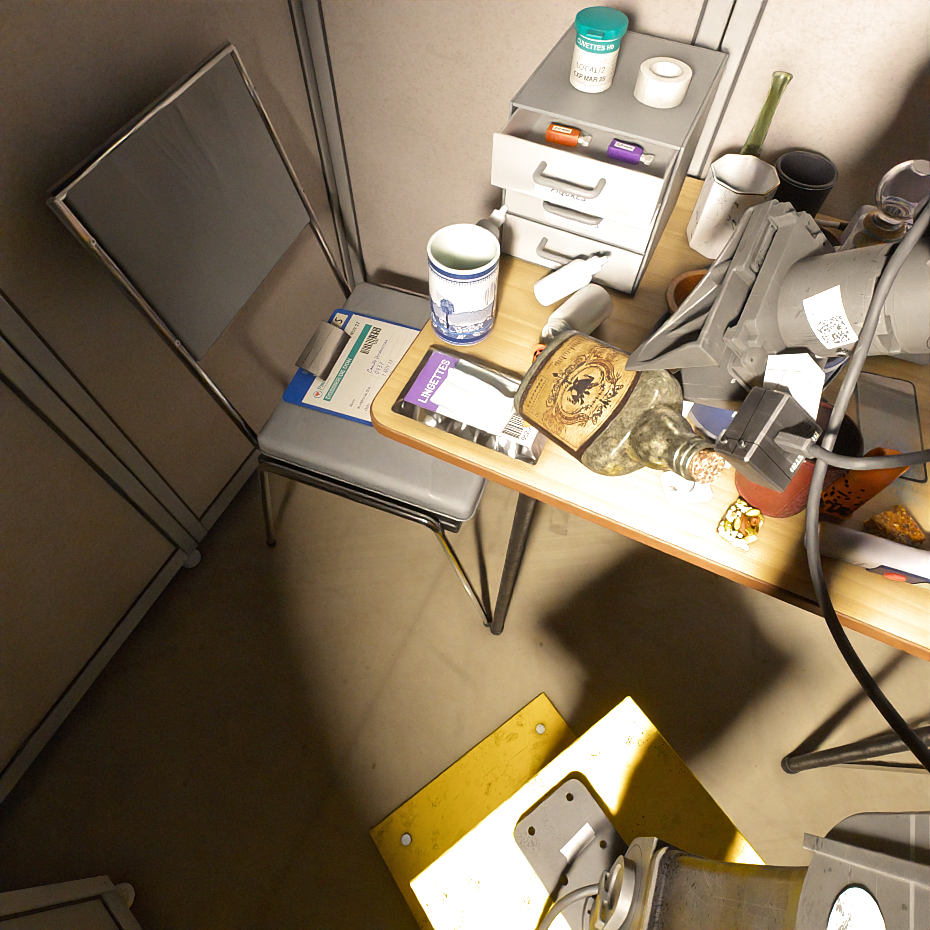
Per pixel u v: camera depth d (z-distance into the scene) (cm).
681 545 58.1
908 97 75.3
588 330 68.6
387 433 65.4
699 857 31.8
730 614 130.0
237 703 118.9
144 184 75.2
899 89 75.0
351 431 97.9
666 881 32.0
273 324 127.8
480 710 119.0
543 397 46.8
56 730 112.4
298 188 100.6
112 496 103.5
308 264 131.3
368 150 117.8
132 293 76.2
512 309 74.1
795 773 112.5
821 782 113.4
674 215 84.1
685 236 81.8
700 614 129.8
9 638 94.6
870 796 112.4
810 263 32.4
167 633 125.8
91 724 116.5
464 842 47.3
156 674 121.5
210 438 122.7
